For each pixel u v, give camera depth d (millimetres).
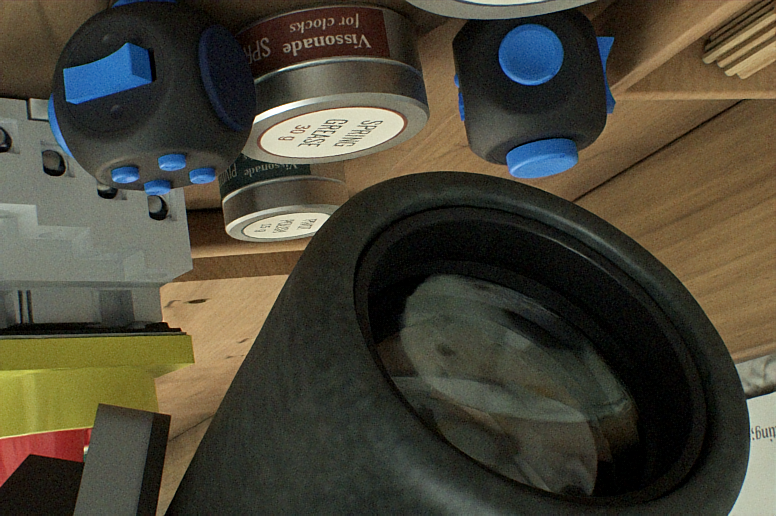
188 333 629
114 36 263
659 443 92
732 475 84
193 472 98
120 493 101
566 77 300
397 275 95
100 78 260
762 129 419
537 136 304
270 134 308
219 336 652
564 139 308
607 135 449
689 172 459
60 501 104
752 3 329
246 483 86
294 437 80
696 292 460
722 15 288
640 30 314
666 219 474
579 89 299
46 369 318
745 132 428
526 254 99
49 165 329
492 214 96
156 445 106
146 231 338
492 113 301
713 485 82
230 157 274
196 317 589
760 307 426
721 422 87
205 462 95
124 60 255
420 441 75
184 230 346
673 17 301
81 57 265
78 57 265
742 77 345
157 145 259
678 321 95
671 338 94
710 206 449
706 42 350
